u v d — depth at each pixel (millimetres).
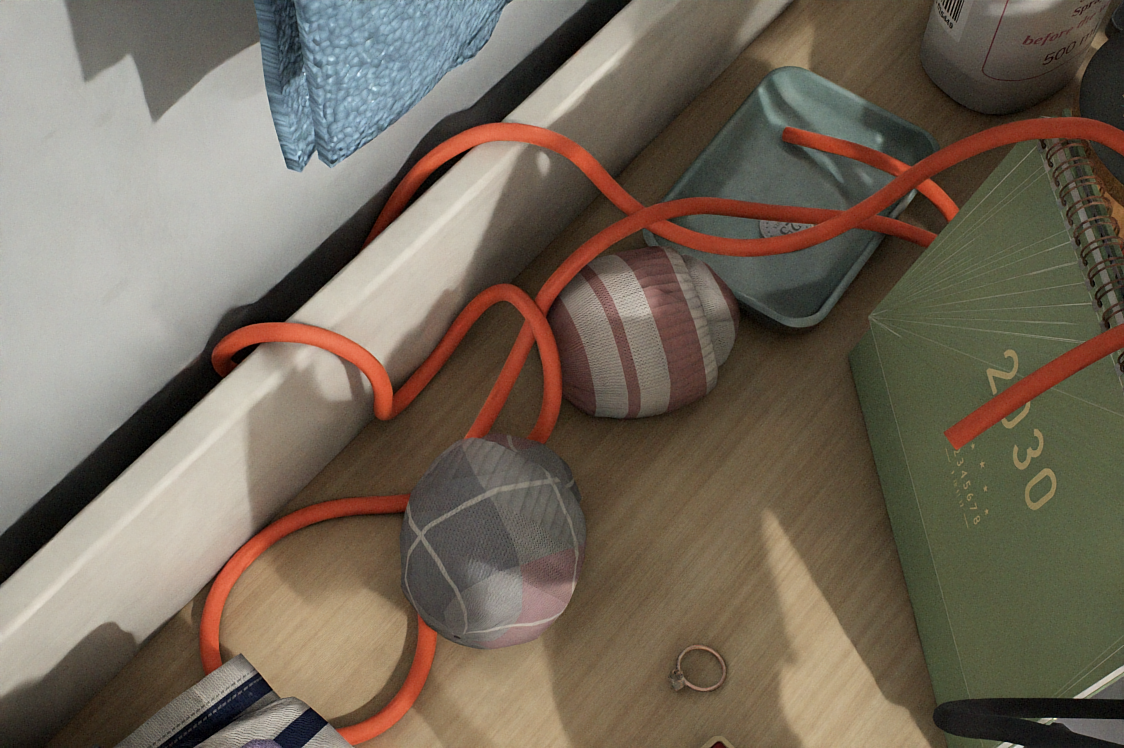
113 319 566
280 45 413
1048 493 576
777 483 690
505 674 643
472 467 622
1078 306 567
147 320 584
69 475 601
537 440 664
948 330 640
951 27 770
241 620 650
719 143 758
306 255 651
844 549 675
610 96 706
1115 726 637
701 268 687
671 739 632
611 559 669
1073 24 752
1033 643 578
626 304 661
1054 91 800
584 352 660
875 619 660
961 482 625
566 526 624
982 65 769
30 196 492
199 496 606
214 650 637
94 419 593
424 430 697
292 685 637
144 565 602
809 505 685
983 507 611
